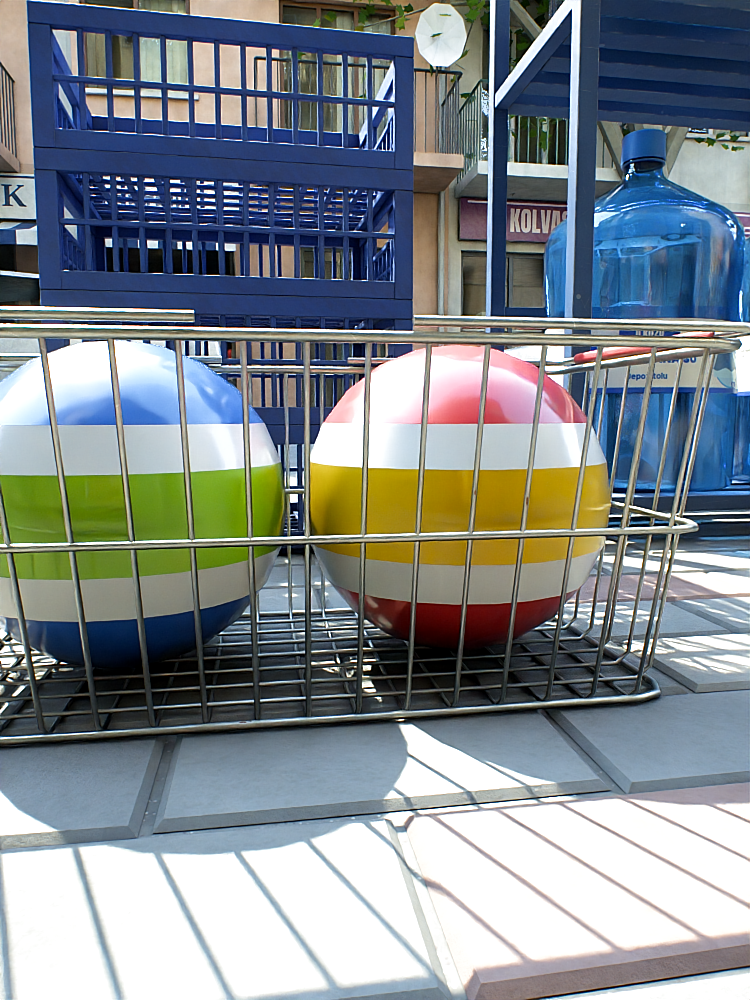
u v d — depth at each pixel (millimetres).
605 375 524
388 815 301
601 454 442
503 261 1164
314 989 204
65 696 406
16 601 338
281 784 318
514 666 468
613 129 9341
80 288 762
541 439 400
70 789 314
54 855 266
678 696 417
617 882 251
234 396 427
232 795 309
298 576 732
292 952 218
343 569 430
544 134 9543
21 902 240
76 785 317
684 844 273
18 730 374
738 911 235
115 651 393
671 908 237
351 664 458
